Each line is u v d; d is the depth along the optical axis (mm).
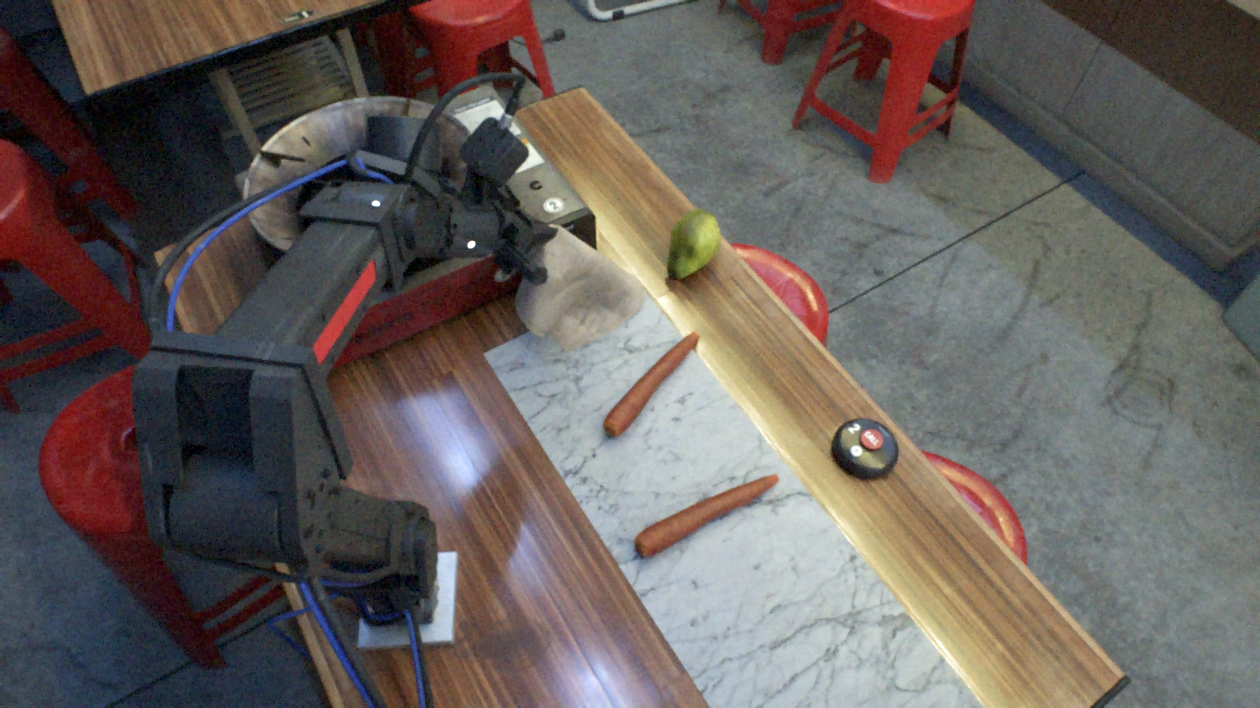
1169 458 1744
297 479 423
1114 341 1922
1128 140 2129
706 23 2615
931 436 1762
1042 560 1606
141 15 1341
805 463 894
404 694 746
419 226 623
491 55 2287
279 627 1494
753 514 857
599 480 875
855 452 879
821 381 956
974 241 2096
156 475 423
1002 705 753
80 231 2040
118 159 2193
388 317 918
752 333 994
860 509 864
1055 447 1754
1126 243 2107
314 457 443
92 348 1702
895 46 1947
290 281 500
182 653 1462
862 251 2066
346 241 546
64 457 1181
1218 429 1789
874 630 790
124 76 1248
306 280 501
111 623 1488
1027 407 1810
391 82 2297
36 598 1509
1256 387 1857
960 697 756
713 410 928
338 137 1002
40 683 1423
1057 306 1979
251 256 1044
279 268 512
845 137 2314
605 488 870
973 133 2340
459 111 1077
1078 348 1908
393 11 1403
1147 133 2075
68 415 1219
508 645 774
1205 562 1610
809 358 975
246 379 420
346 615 786
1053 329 1938
